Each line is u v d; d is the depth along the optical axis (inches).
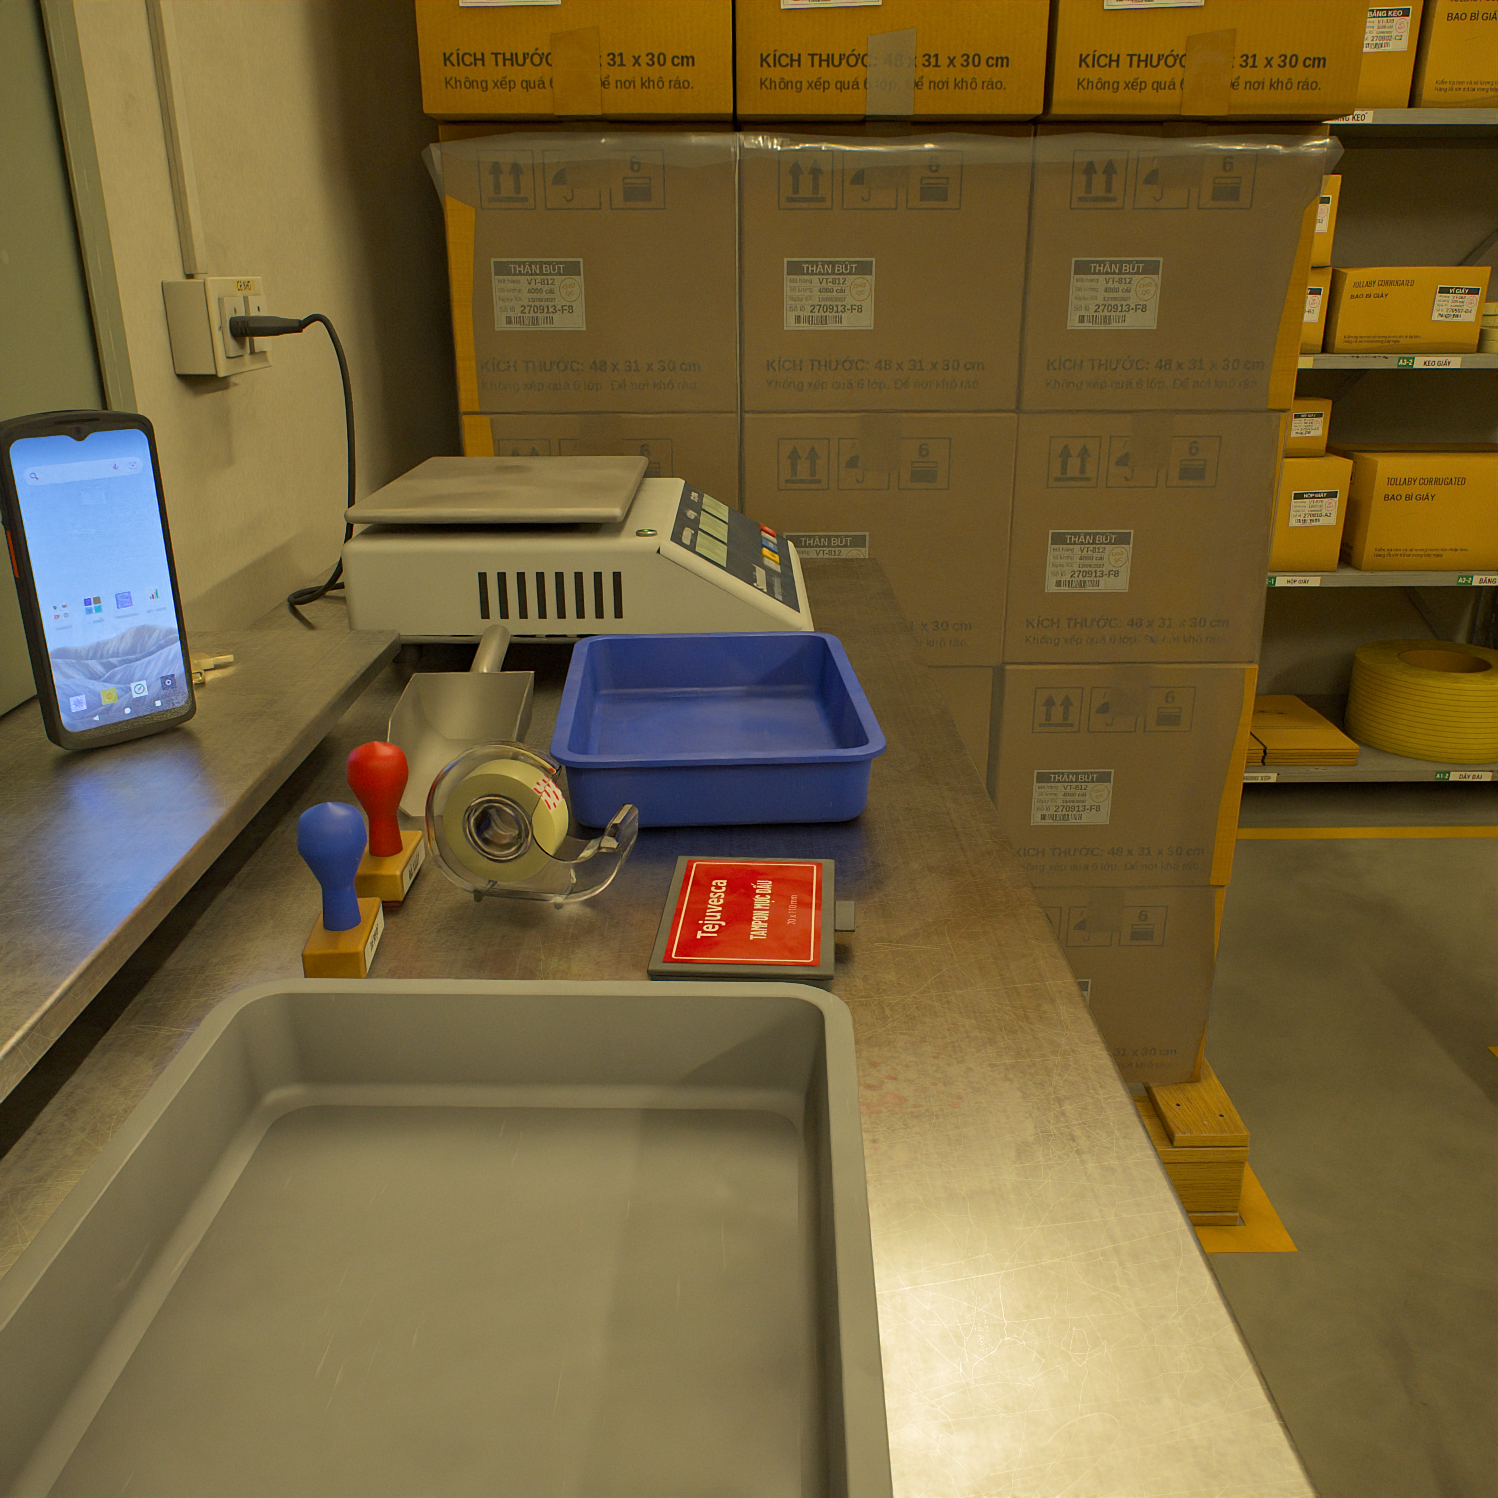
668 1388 13.80
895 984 21.87
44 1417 13.05
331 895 21.91
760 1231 16.05
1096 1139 17.98
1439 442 132.33
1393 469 110.64
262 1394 13.74
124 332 34.87
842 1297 12.82
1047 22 51.92
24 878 21.91
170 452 40.38
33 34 31.06
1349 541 115.84
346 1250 15.75
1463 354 106.61
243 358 42.36
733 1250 15.74
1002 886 25.33
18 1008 18.07
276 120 49.85
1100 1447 13.29
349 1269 15.45
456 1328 14.59
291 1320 14.70
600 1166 17.21
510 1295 15.06
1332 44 52.40
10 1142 17.95
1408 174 123.78
